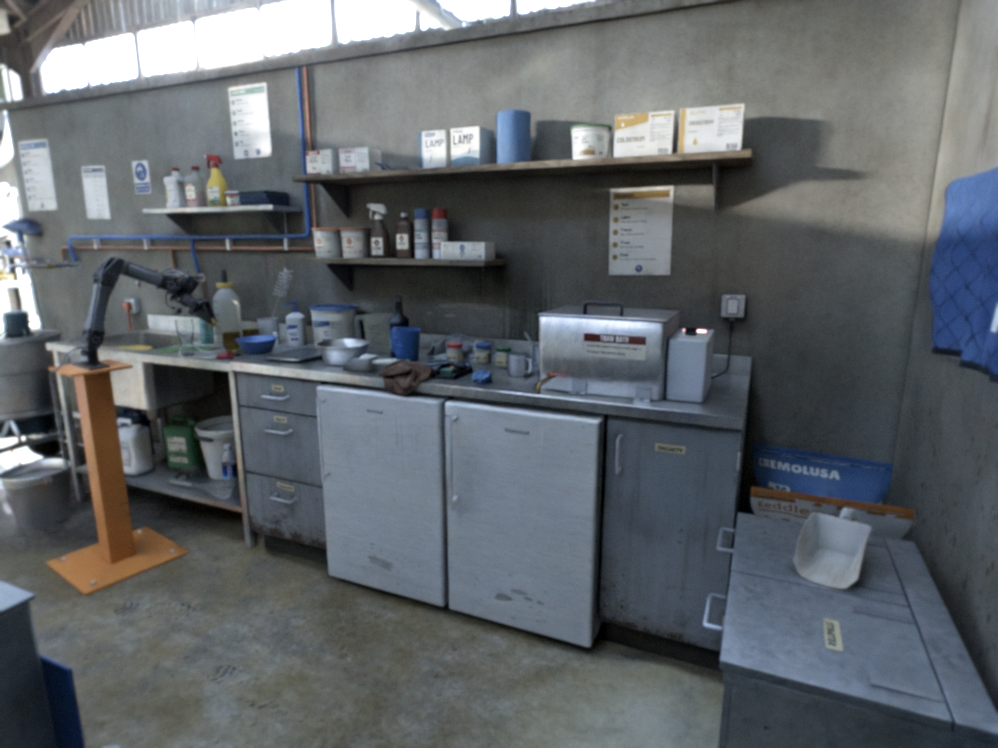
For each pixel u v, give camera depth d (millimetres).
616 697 1850
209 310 2794
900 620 1229
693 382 1828
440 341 2595
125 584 2460
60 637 2128
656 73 2175
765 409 2243
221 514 3096
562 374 1926
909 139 1910
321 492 2446
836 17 1926
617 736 1703
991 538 1207
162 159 3268
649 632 1962
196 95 3083
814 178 2036
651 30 2155
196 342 3079
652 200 2262
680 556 1870
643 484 1874
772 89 2037
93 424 2466
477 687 1891
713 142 1981
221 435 2957
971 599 1280
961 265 1179
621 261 2354
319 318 2731
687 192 2209
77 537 2852
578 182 2366
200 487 2941
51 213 3749
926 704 1008
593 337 1909
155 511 3130
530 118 2287
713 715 1780
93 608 2298
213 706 1812
